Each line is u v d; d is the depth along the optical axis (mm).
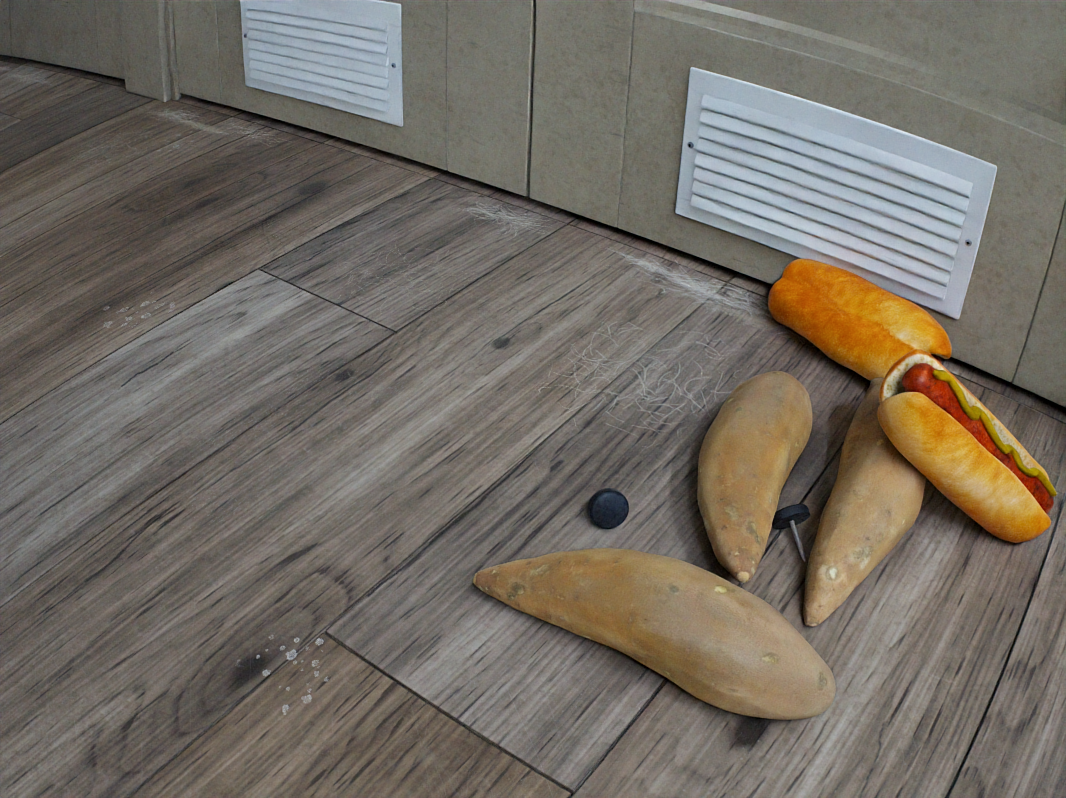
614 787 439
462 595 532
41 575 521
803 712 447
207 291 773
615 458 626
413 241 844
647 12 726
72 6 1207
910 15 610
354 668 489
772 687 442
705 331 746
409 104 924
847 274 708
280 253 824
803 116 690
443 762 447
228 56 1049
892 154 661
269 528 565
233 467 606
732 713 474
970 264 666
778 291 726
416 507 585
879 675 492
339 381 681
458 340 725
